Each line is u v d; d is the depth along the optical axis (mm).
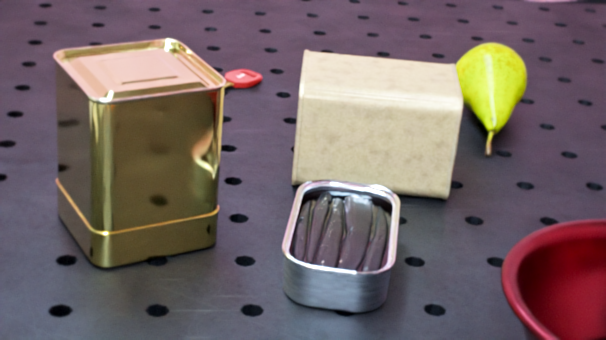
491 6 1134
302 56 951
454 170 766
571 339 579
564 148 816
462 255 658
